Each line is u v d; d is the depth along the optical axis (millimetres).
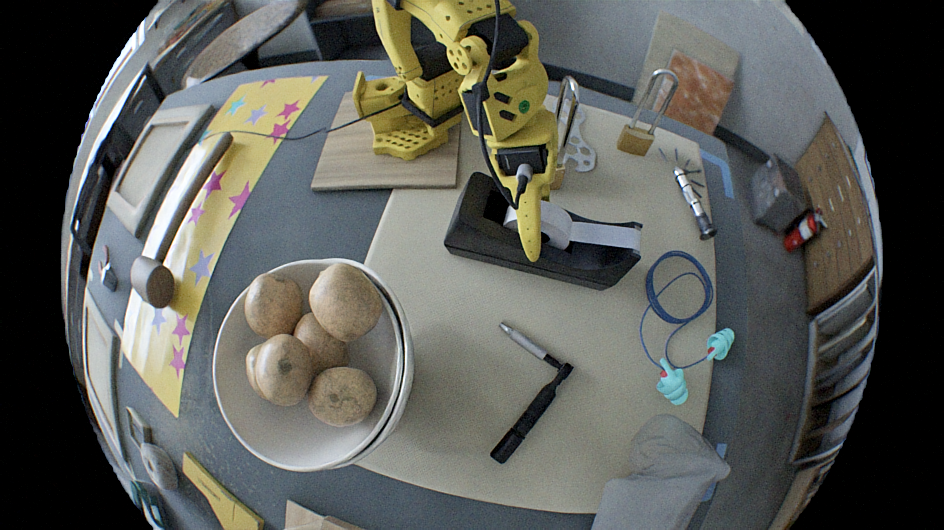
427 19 198
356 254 352
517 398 296
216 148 389
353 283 205
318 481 265
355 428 216
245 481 255
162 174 401
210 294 336
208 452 263
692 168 391
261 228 367
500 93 209
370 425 210
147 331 312
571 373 303
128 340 304
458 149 387
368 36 1666
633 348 309
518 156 237
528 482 266
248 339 240
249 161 409
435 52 271
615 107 431
